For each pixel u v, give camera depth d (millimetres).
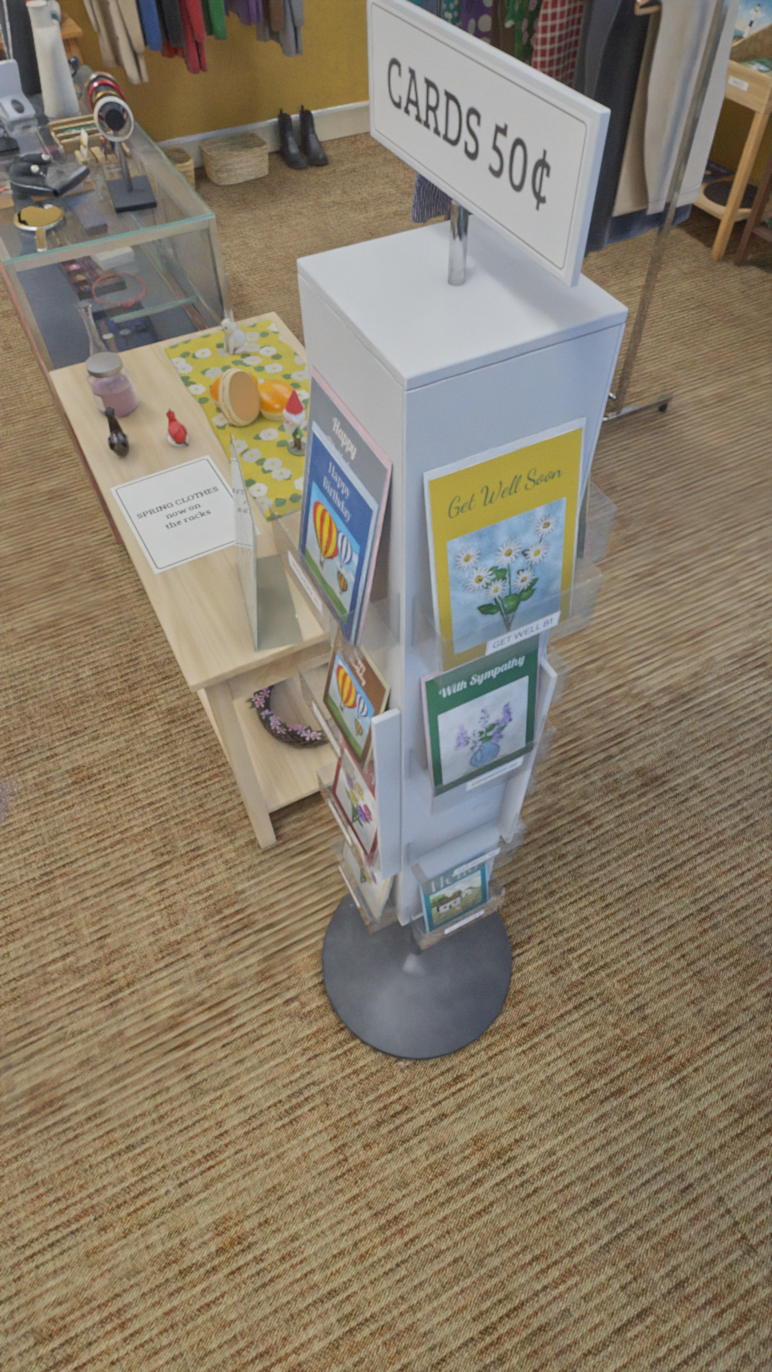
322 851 1898
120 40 3383
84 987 1713
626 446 2818
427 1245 1436
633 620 2328
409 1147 1528
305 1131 1546
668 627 2311
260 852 1898
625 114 2147
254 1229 1452
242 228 3857
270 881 1854
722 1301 1385
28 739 2095
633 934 1773
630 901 1818
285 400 1678
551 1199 1476
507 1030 1654
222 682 1357
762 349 3185
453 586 589
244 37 3979
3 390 3054
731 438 2841
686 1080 1595
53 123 2119
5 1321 1376
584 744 2073
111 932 1784
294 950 1757
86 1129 1551
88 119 2149
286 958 1746
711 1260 1420
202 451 1648
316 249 3722
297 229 3846
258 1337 1361
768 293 3448
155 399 1760
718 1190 1483
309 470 642
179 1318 1377
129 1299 1393
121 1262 1424
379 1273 1412
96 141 2075
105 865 1881
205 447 1656
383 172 4237
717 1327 1364
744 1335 1357
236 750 1533
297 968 1733
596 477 2718
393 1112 1564
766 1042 1636
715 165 3817
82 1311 1383
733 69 3190
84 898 1832
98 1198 1483
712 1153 1519
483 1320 1372
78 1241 1443
